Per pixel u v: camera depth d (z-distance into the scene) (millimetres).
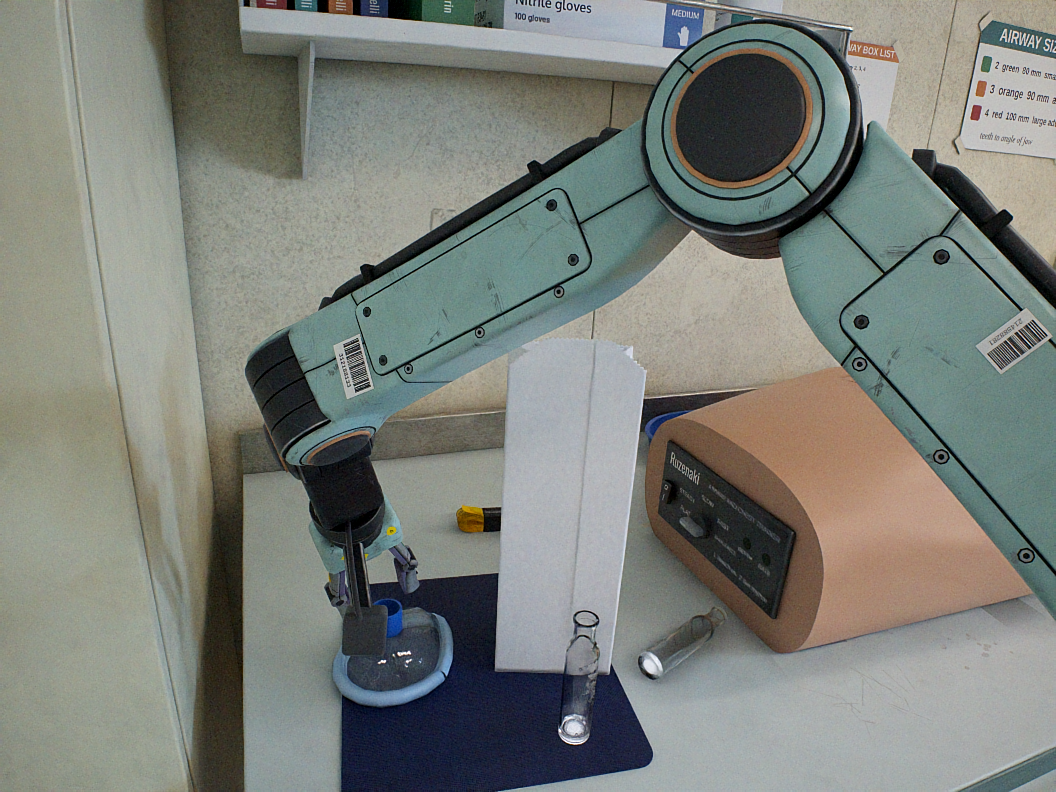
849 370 206
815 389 779
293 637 644
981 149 1204
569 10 711
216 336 875
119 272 428
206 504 830
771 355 1201
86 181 367
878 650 665
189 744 524
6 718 437
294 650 628
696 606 720
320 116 827
